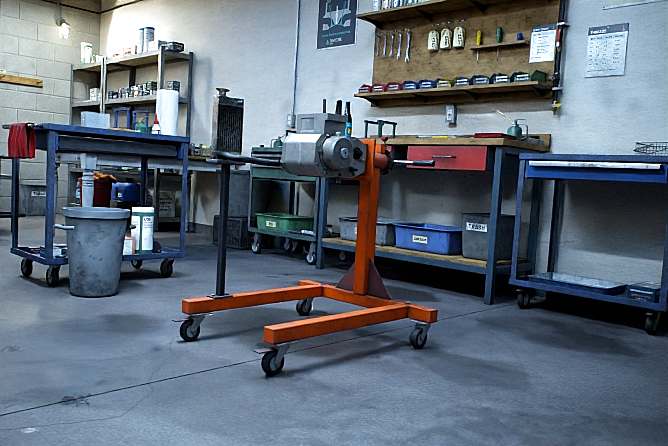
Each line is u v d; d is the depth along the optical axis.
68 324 2.450
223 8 5.927
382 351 2.325
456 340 2.553
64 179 7.596
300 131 2.359
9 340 2.188
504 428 1.650
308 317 2.813
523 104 3.787
